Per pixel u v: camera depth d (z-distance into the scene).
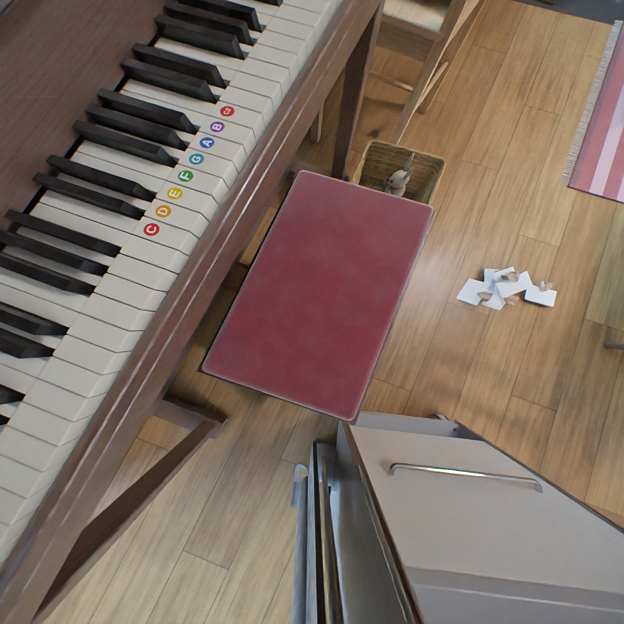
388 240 0.409
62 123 0.190
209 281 0.231
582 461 0.804
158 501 0.790
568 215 0.956
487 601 0.239
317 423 0.829
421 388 0.847
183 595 0.745
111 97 0.200
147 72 0.205
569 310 0.891
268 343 0.380
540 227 0.948
